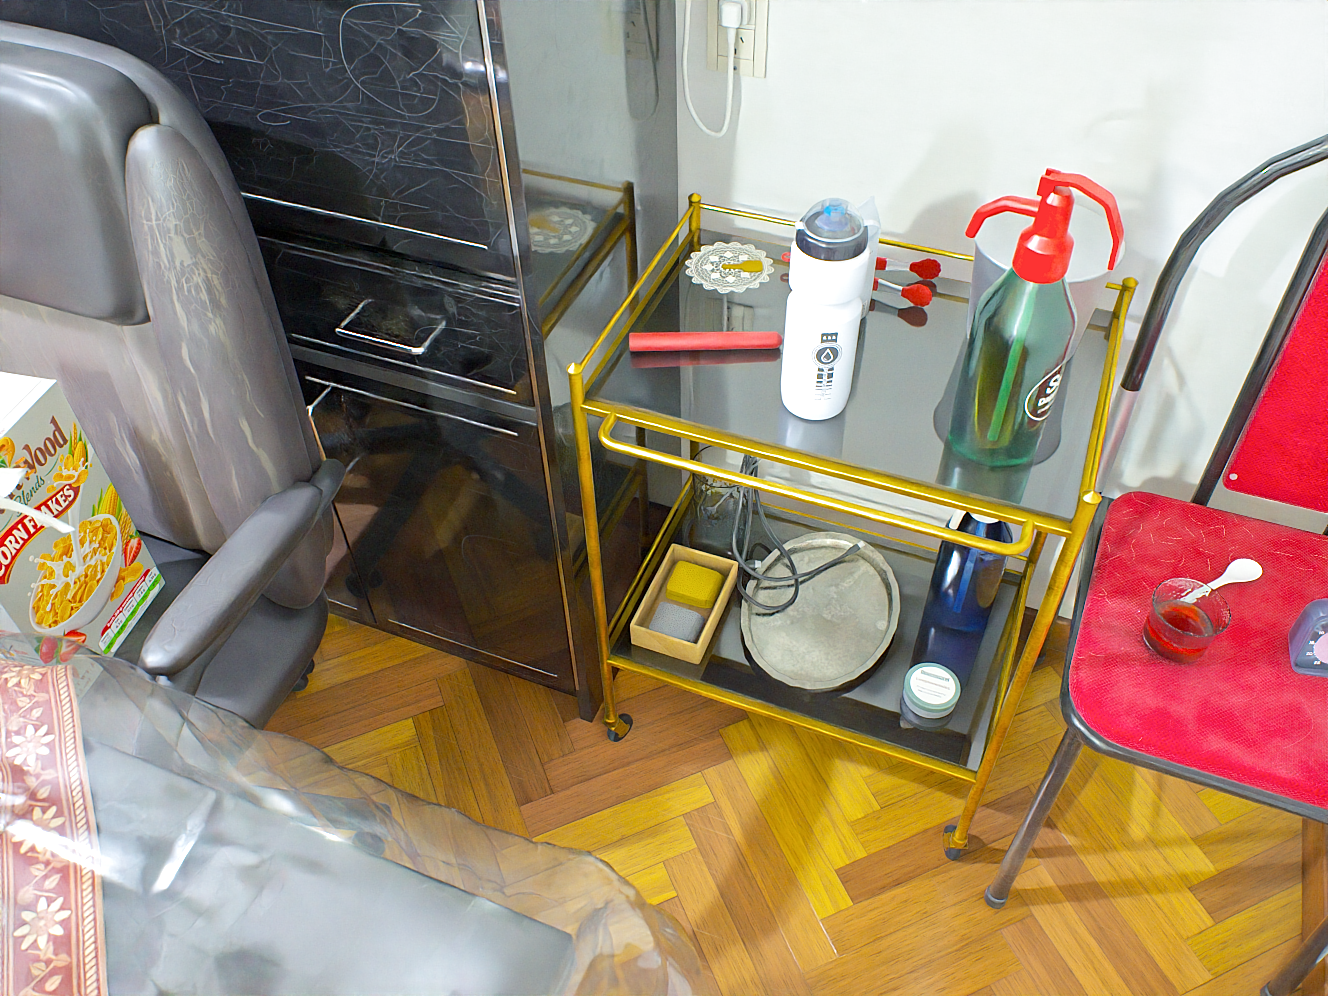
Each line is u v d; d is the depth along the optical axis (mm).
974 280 1161
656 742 1697
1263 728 1140
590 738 1705
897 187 1344
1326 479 1292
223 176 971
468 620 1650
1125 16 1115
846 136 1323
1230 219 1216
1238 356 1326
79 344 1126
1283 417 1266
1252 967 1441
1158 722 1148
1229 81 1120
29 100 893
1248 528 1331
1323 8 1044
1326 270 1152
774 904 1515
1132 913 1494
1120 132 1196
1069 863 1545
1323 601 1154
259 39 1030
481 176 1042
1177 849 1555
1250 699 1165
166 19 1057
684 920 1503
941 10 1180
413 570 1610
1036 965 1449
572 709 1742
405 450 1405
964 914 1499
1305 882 1502
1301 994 1416
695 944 1480
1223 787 1155
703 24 1295
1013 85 1206
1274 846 1555
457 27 938
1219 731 1139
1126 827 1580
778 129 1352
